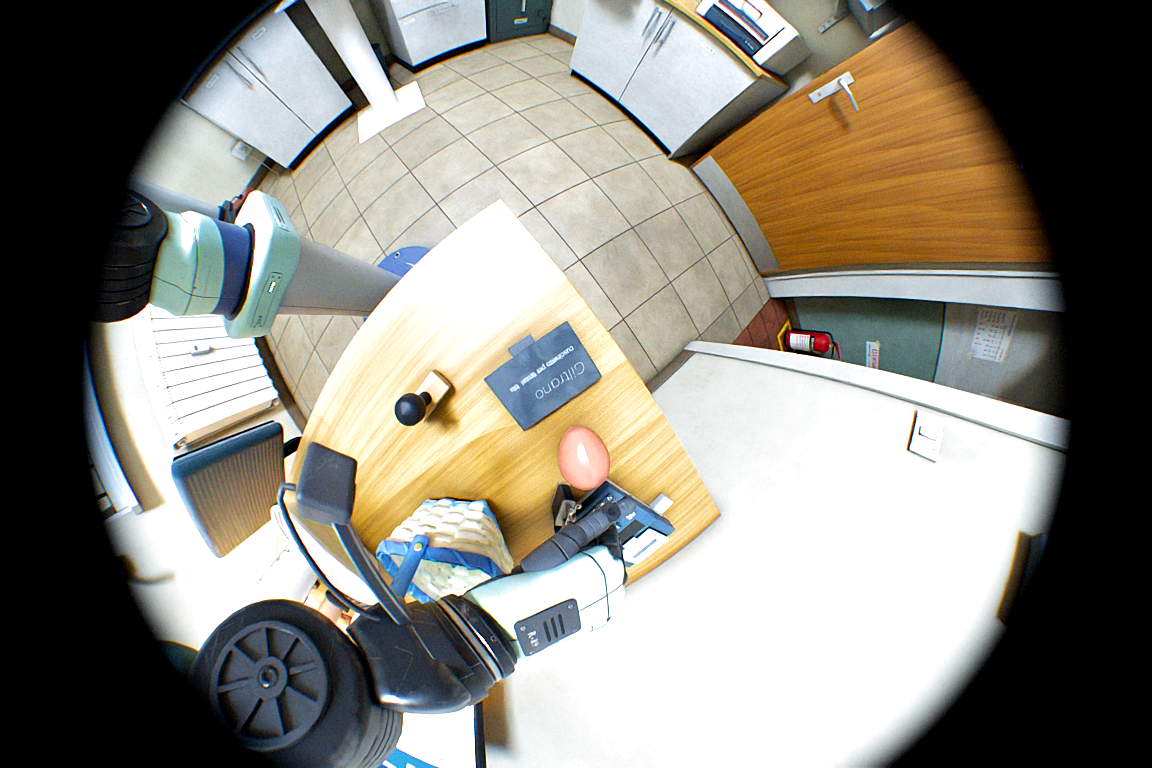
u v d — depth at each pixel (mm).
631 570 381
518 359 233
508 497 281
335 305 330
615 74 475
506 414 258
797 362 524
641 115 682
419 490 251
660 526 302
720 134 661
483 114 609
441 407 239
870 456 198
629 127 788
